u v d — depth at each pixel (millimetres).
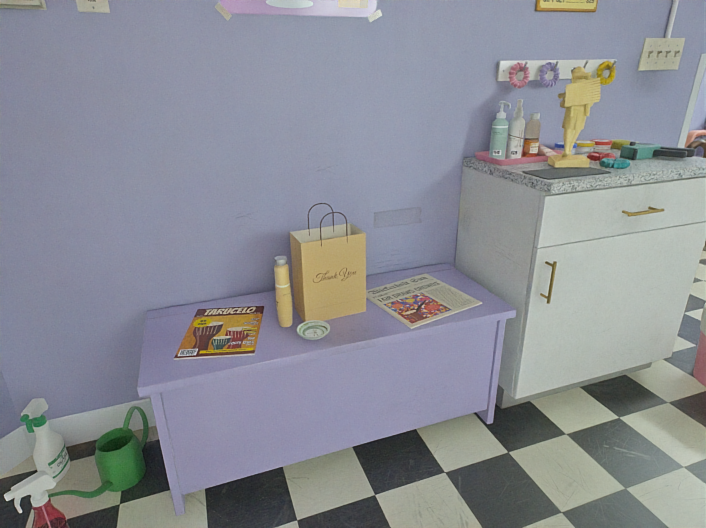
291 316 1367
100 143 1297
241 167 1450
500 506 1329
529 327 1511
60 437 1448
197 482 1309
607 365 1725
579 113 1437
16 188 1268
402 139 1601
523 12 1587
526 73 1616
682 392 1787
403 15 1454
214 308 1472
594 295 1563
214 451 1291
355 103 1500
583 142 1757
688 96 1976
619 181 1389
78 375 1510
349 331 1343
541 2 1584
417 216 1732
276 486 1402
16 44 1161
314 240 1416
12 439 1474
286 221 1563
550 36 1654
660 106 1943
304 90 1432
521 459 1487
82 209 1340
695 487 1386
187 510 1331
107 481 1370
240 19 1305
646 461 1477
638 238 1536
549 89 1731
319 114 1473
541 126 1777
